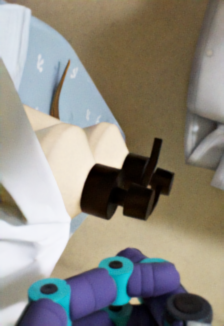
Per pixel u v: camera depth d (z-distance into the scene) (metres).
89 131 0.313
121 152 0.318
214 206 0.912
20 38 0.396
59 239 0.210
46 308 0.138
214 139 0.739
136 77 0.937
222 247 0.915
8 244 0.203
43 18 0.988
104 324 0.162
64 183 0.231
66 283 0.152
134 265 0.165
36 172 0.163
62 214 0.200
